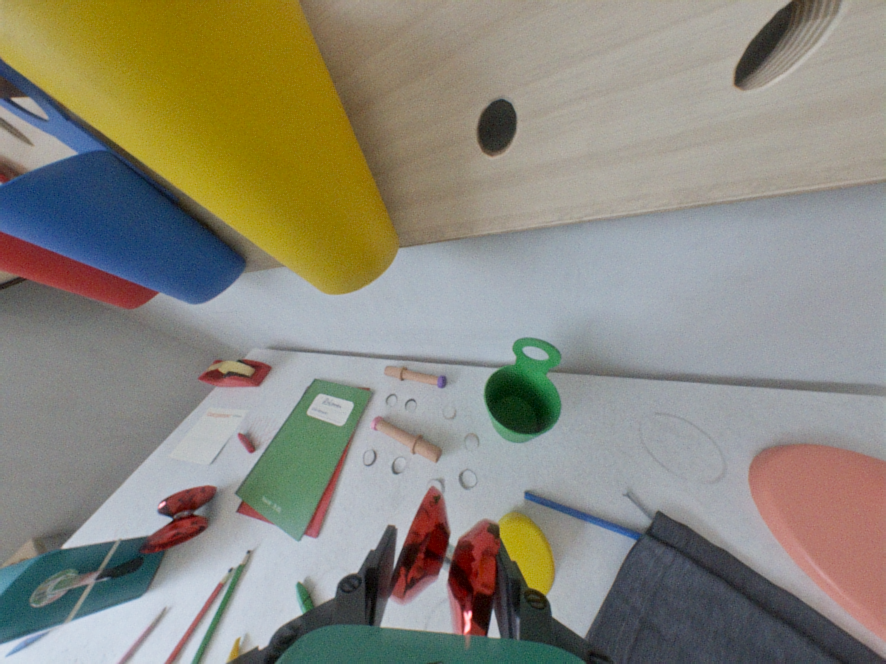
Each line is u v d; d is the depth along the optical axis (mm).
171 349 776
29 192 96
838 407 192
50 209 102
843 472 157
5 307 500
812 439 183
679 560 152
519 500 211
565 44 66
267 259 196
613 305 197
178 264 146
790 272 138
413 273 222
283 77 51
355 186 80
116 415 660
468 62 74
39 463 542
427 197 117
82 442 602
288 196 66
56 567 193
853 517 142
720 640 129
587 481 207
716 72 64
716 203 90
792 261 133
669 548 156
